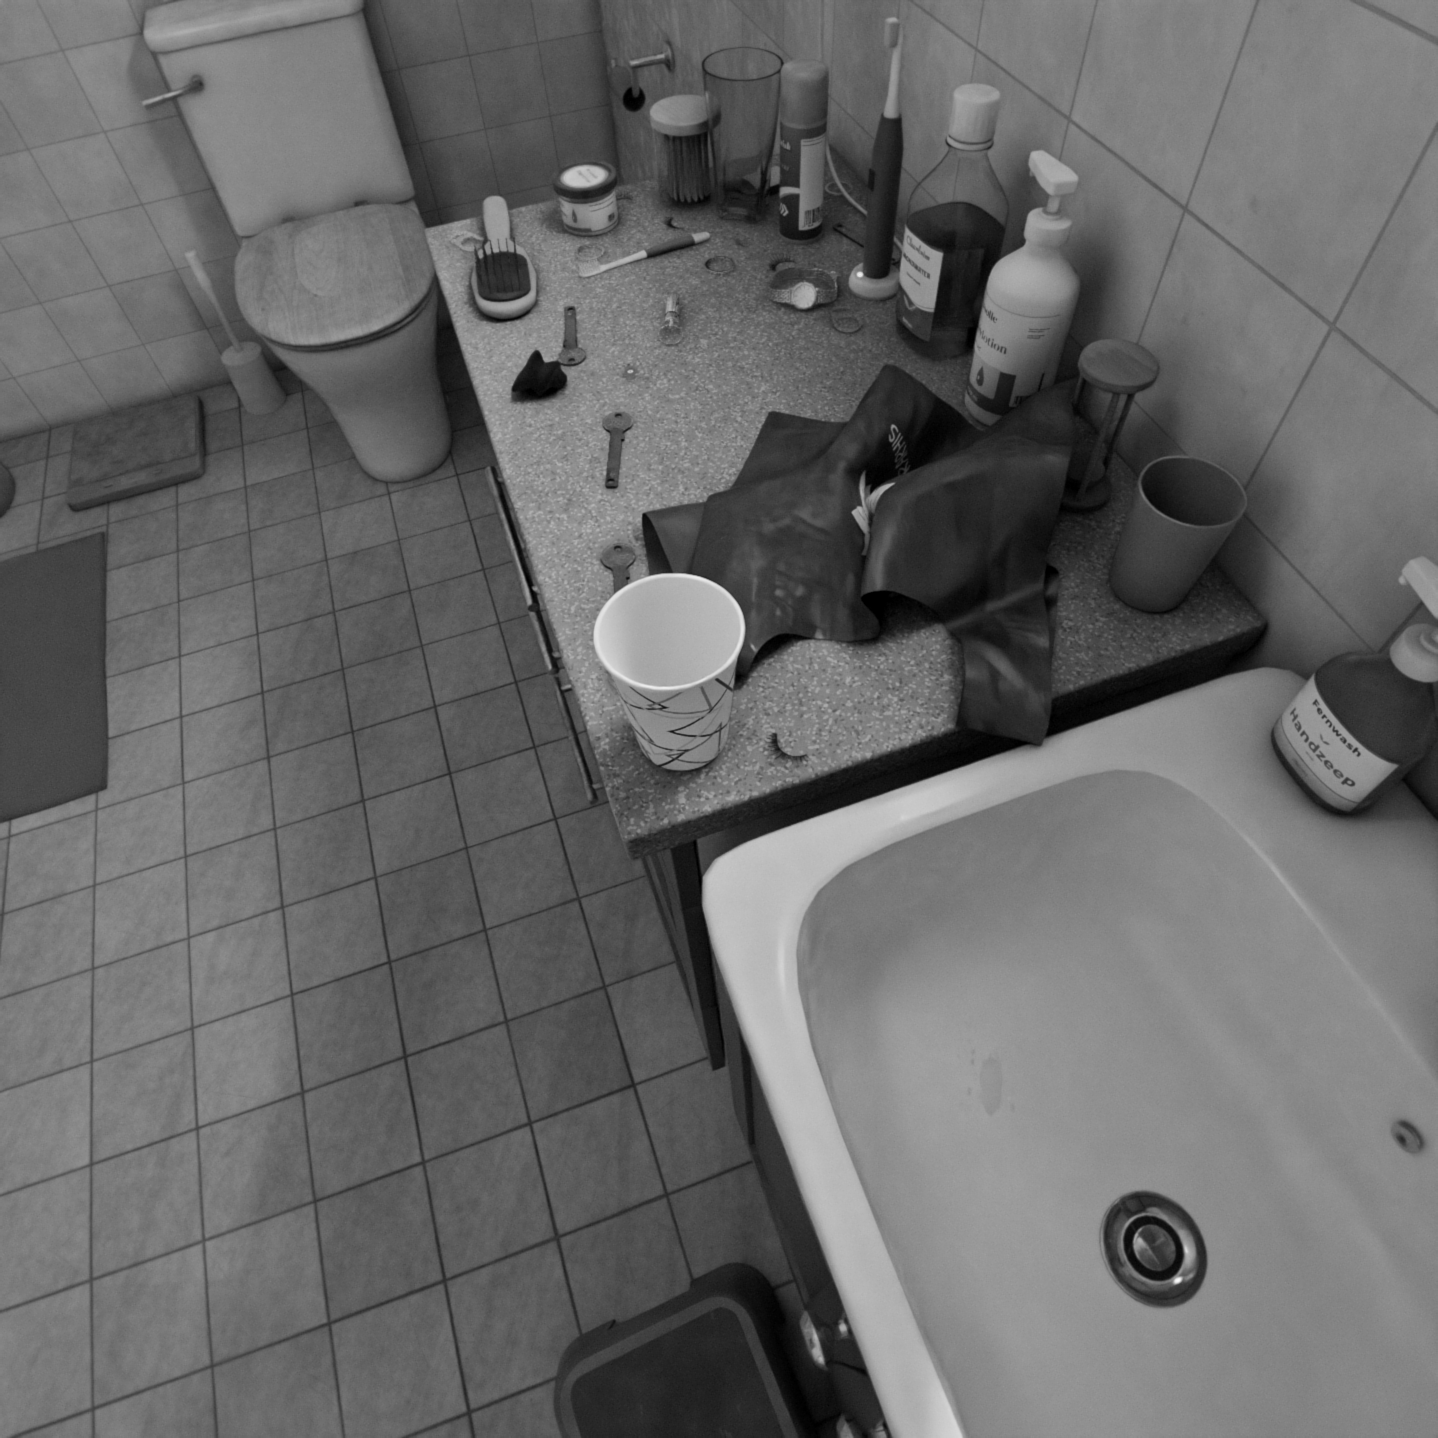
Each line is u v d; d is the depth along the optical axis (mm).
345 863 1541
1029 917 691
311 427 2187
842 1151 494
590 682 673
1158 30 610
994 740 700
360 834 1571
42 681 1774
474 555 1928
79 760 1667
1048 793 623
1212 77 582
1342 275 542
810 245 991
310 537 1976
